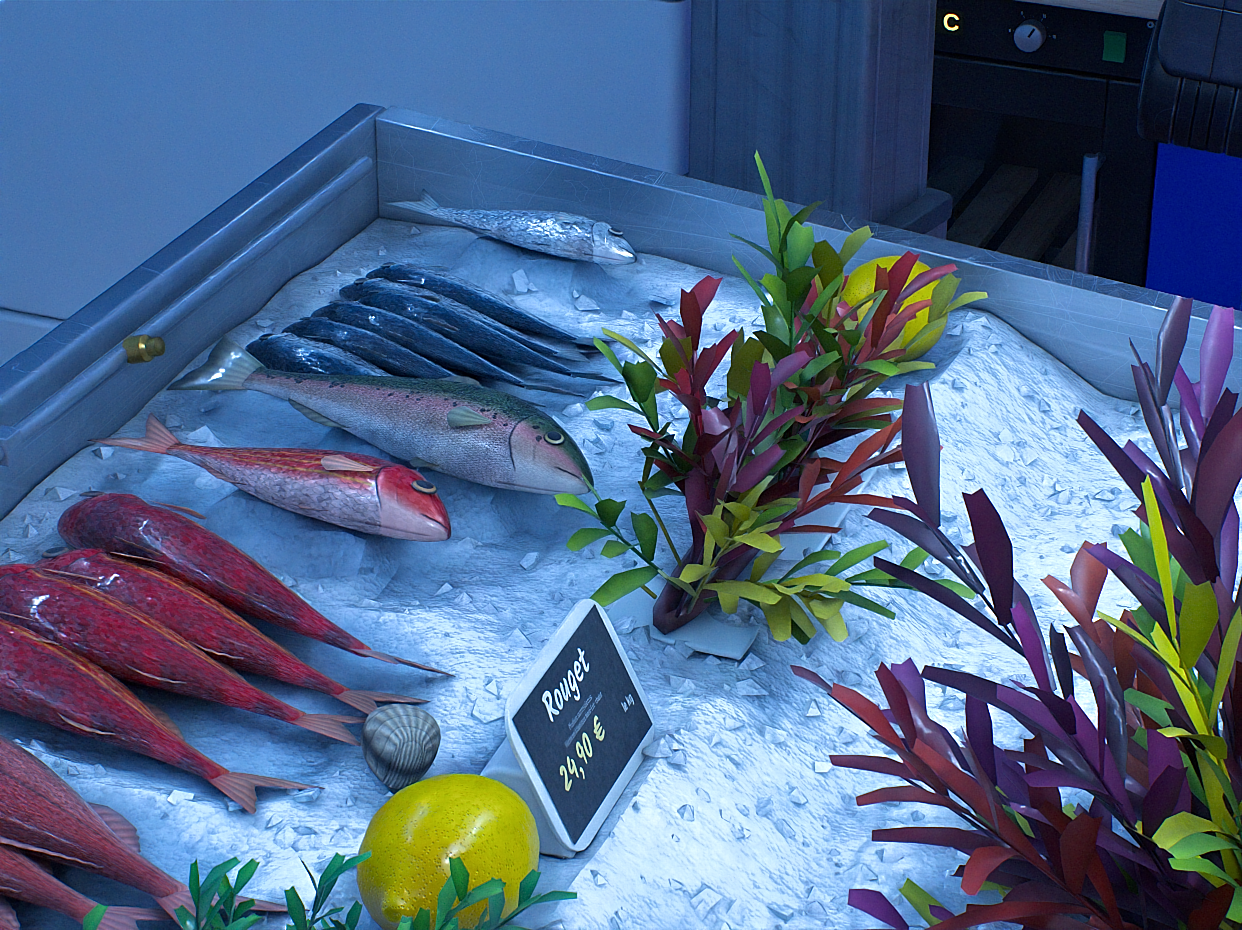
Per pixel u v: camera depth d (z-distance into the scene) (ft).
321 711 4.214
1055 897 3.616
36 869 3.783
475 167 5.568
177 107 9.886
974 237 9.959
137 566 4.357
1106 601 4.695
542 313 5.307
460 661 4.290
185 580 4.366
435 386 4.719
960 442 4.971
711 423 4.372
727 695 4.257
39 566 4.402
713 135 6.703
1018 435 5.075
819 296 4.525
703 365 4.221
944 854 4.115
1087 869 3.492
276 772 4.082
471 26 9.357
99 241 10.228
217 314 5.184
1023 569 4.782
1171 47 6.787
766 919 3.968
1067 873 3.448
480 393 4.676
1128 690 3.939
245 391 5.051
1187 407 3.707
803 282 4.458
